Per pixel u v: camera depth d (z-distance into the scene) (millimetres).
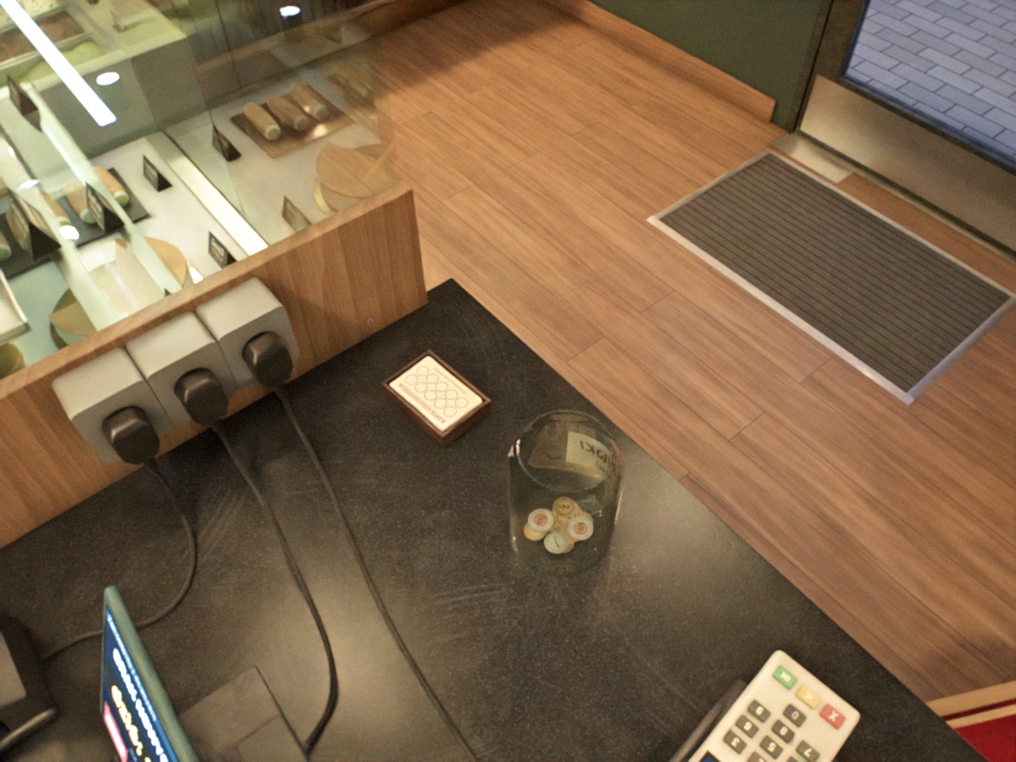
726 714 601
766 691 607
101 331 688
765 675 615
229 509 767
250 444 815
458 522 756
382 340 904
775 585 711
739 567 723
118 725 581
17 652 640
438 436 800
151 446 688
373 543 743
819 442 1909
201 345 689
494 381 864
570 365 2071
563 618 695
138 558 734
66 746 628
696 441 1915
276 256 746
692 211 2452
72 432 714
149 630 690
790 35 2521
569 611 699
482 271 2298
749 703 602
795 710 594
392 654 676
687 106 2832
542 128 2752
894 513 1783
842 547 1732
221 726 633
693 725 636
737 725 589
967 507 1789
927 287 2234
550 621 693
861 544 1735
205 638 685
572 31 3186
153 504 771
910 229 2400
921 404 1977
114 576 723
